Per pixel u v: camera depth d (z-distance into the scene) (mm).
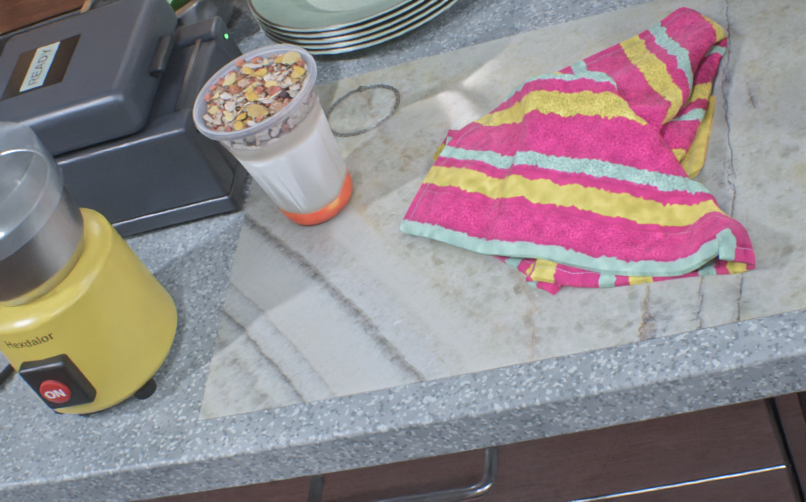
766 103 957
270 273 1035
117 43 1070
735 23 1027
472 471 980
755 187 908
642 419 864
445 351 916
